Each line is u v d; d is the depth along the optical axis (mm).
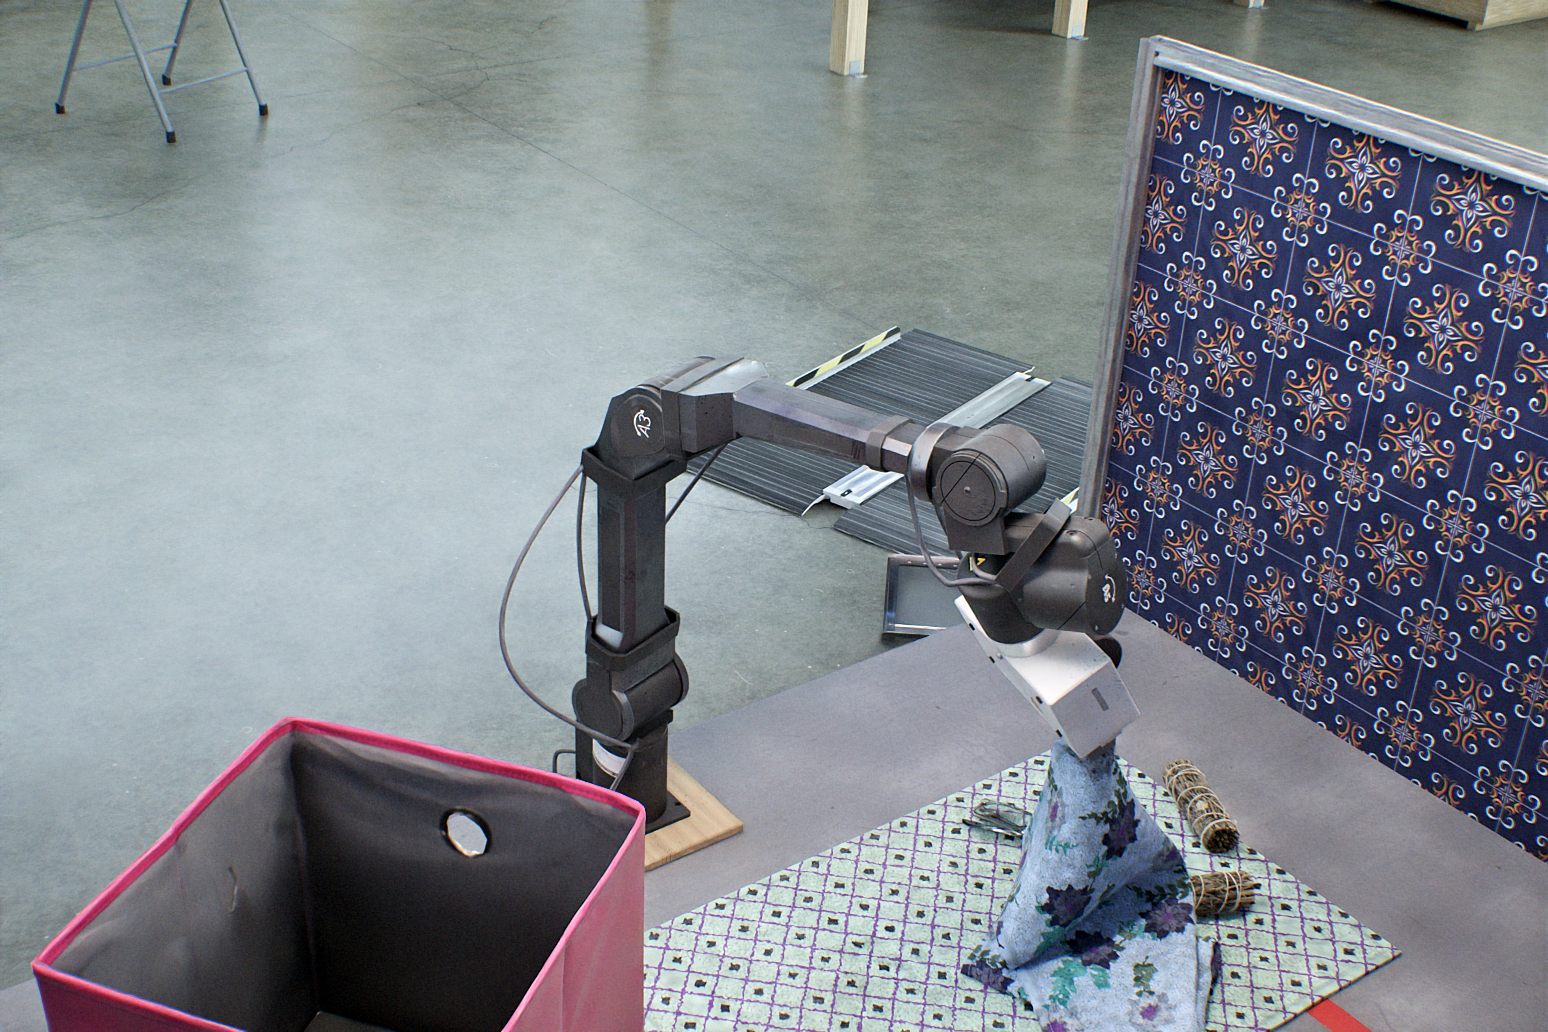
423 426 4108
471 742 3090
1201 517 1869
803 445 1332
